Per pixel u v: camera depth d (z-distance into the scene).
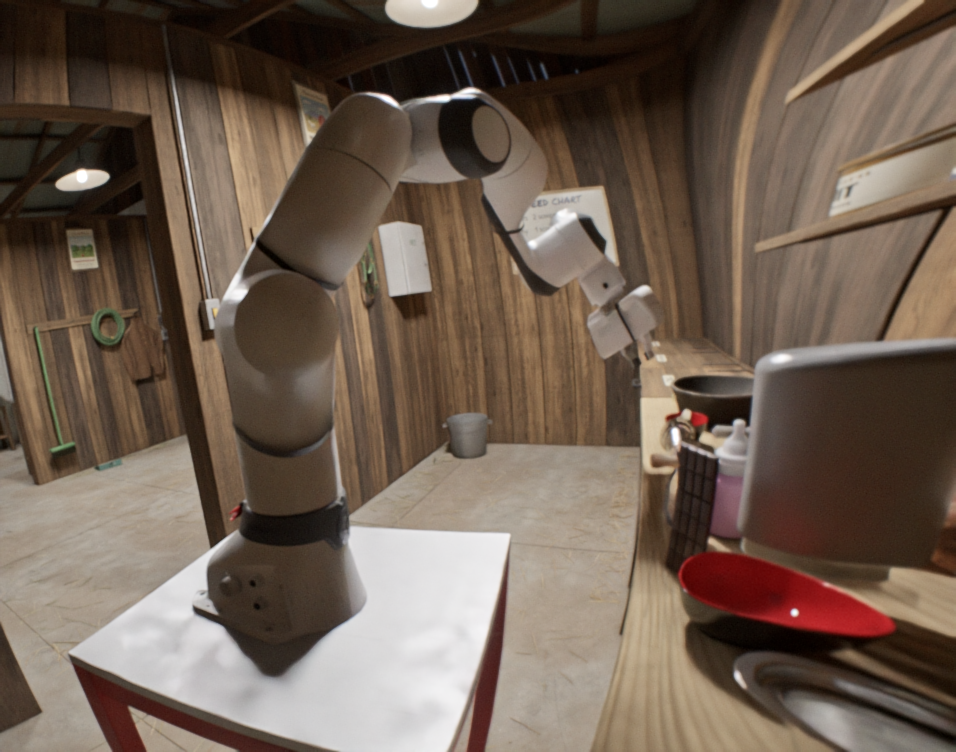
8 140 4.929
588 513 2.127
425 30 2.142
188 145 1.900
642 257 2.413
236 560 0.564
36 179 3.558
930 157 0.613
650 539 0.507
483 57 2.705
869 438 0.270
